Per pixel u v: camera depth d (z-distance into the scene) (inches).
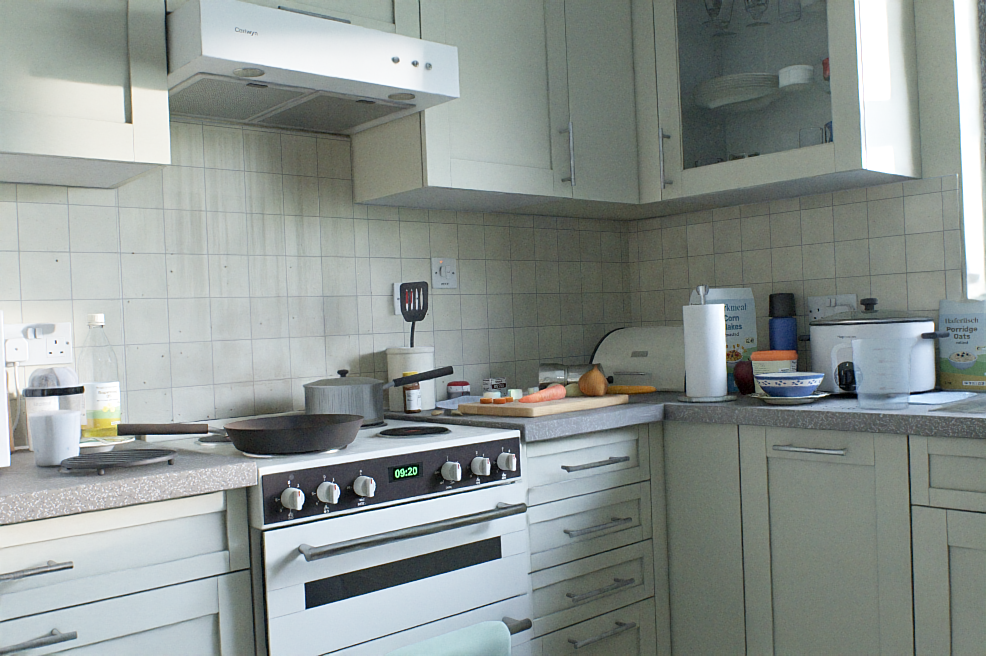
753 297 100.36
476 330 104.31
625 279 121.44
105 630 55.02
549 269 112.18
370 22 80.93
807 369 103.20
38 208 73.93
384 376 95.91
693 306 88.68
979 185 92.81
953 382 87.33
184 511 58.46
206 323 83.21
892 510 73.33
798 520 80.05
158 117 68.22
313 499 63.10
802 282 103.26
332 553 61.11
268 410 87.09
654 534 89.21
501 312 106.86
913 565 72.19
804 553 79.72
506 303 107.41
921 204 92.88
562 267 113.67
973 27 92.92
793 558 80.54
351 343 93.34
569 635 81.21
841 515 77.00
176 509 58.12
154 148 67.98
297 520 62.36
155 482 55.69
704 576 87.40
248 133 86.31
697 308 88.45
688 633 89.06
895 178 92.00
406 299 97.25
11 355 71.18
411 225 98.61
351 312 93.42
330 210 92.04
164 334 80.62
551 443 80.23
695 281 114.23
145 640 56.91
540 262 111.20
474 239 104.40
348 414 73.19
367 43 74.08
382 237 96.11
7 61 61.66
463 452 71.94
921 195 92.84
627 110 103.61
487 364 105.28
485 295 105.30
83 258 76.20
